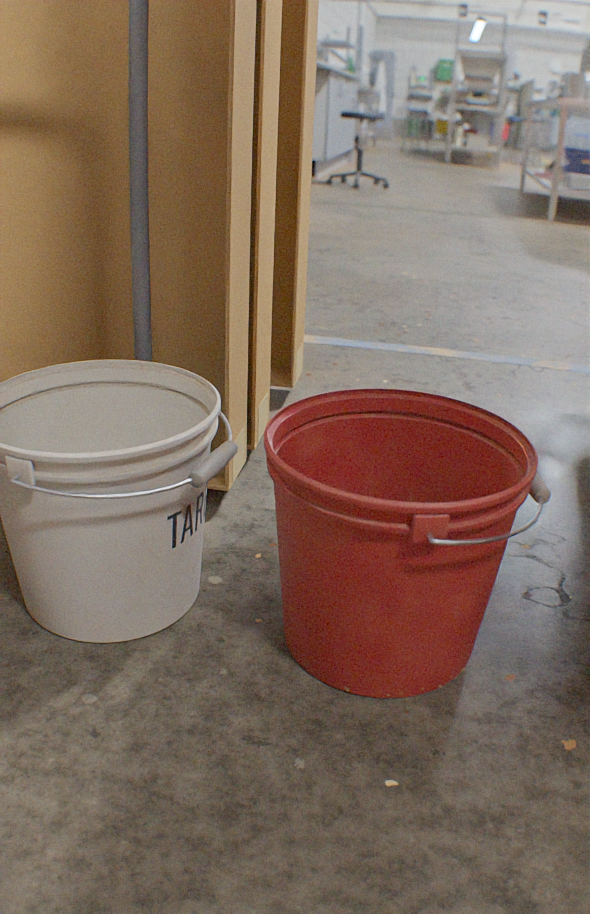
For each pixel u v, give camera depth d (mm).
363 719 785
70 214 1109
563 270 3034
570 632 923
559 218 4618
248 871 609
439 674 813
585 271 3055
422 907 579
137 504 792
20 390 929
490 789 698
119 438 1022
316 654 819
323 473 936
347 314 2214
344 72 6111
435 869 614
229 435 896
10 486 785
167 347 1174
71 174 1081
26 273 1164
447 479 934
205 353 1167
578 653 886
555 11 14113
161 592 874
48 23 987
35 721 755
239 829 650
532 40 14478
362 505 681
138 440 1021
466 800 686
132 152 922
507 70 7731
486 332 2117
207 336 1154
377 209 4375
